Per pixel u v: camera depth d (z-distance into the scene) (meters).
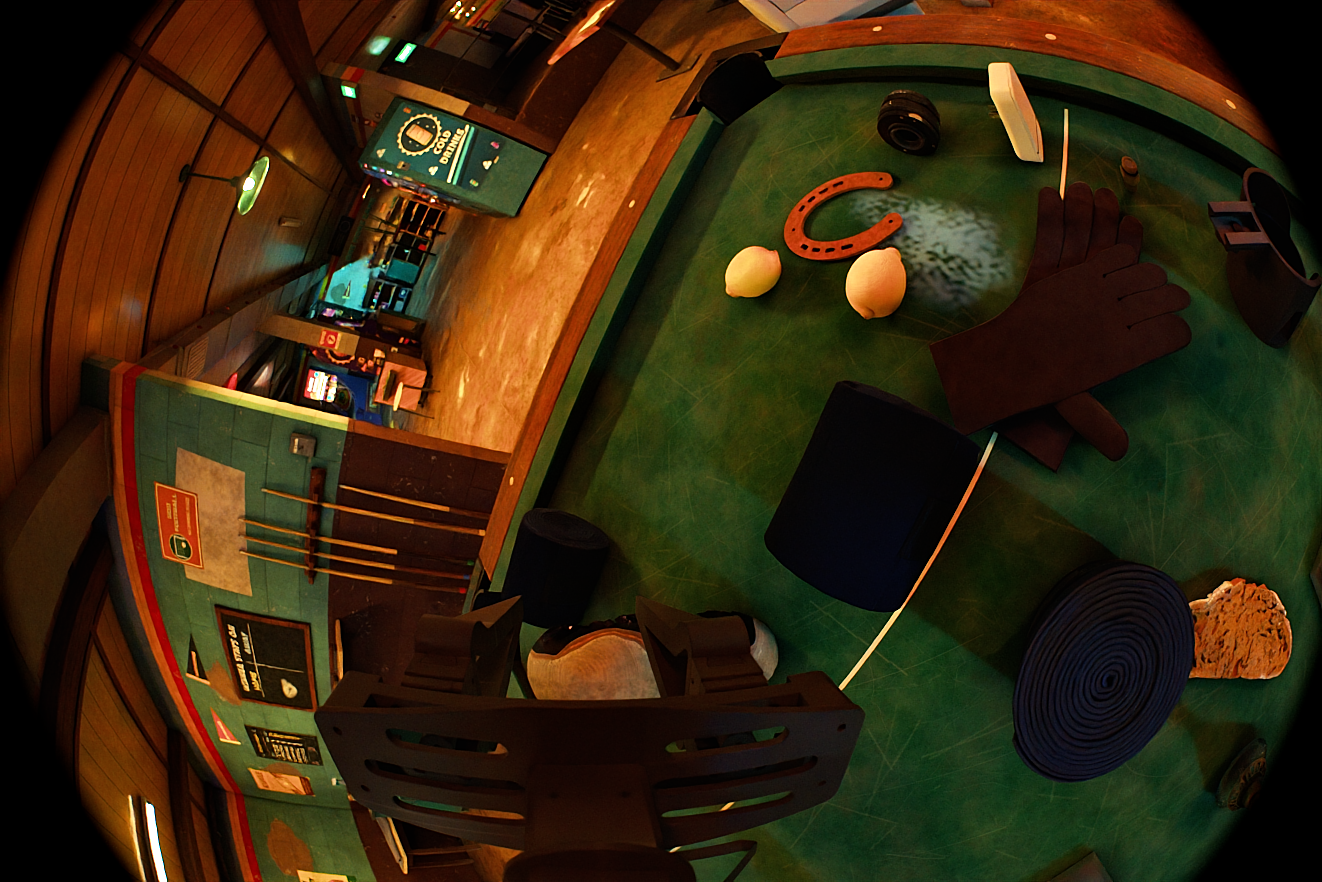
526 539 0.532
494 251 4.262
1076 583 0.150
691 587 0.481
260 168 1.325
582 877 0.056
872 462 0.248
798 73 0.440
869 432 0.251
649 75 2.690
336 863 1.756
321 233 6.678
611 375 0.670
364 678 0.101
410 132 2.920
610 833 0.070
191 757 1.267
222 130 1.065
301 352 8.755
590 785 0.085
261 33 0.687
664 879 0.058
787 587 0.397
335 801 2.322
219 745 1.479
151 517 1.034
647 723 0.093
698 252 0.578
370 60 3.083
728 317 0.516
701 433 0.514
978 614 0.266
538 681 0.301
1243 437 0.098
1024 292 0.251
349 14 1.529
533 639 0.706
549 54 3.819
